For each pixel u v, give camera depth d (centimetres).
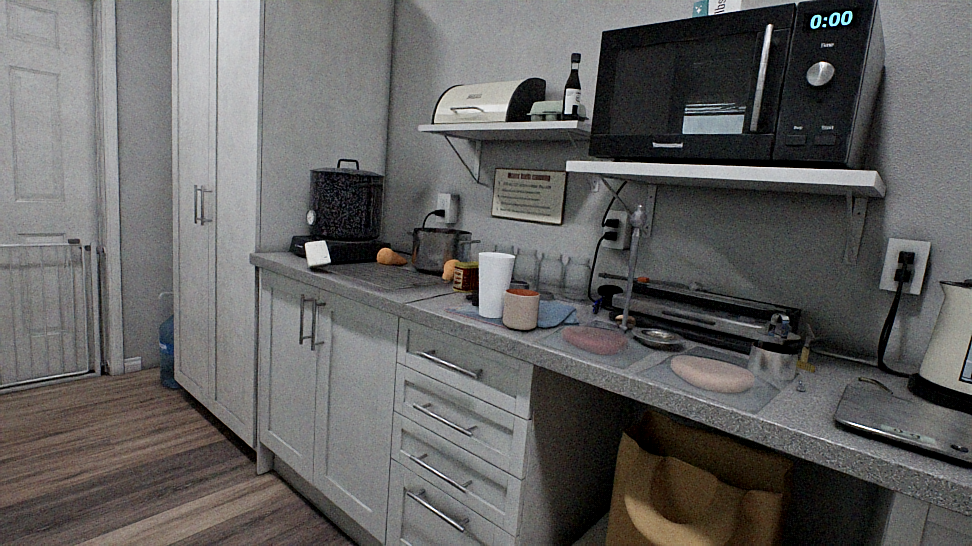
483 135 171.7
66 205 262.2
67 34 251.1
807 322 123.6
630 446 111.1
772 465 109.1
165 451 211.5
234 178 198.9
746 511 97.5
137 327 287.5
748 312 115.4
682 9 138.7
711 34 95.9
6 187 243.4
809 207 121.9
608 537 116.6
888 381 97.6
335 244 175.3
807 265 122.9
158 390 267.7
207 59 207.7
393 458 141.6
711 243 137.5
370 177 180.3
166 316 298.1
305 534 169.9
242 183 194.4
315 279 155.7
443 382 126.2
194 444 218.9
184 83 228.1
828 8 83.5
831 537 122.8
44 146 251.7
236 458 211.1
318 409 167.0
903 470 64.1
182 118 232.1
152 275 289.0
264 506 182.3
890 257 108.4
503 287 118.1
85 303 268.7
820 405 82.2
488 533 119.0
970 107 102.1
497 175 184.6
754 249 130.5
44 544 154.8
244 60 187.3
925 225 107.9
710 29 95.9
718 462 115.4
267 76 181.6
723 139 95.6
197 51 216.1
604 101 111.3
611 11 152.4
